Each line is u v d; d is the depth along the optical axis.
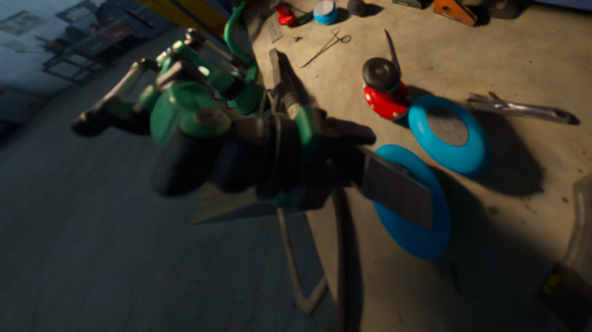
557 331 0.115
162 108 0.141
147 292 0.788
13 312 0.942
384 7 0.483
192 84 0.167
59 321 0.835
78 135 0.124
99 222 1.142
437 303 0.150
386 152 0.207
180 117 0.129
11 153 2.495
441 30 0.354
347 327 0.154
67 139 2.156
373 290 0.166
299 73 0.420
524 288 0.141
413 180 0.142
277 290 0.649
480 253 0.159
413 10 0.429
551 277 0.137
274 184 0.114
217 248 0.808
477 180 0.192
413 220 0.127
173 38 3.634
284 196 0.132
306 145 0.132
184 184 0.099
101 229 1.100
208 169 0.109
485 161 0.174
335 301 0.170
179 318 0.692
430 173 0.184
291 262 0.203
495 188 0.183
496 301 0.141
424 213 0.132
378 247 0.184
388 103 0.248
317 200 0.122
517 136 0.204
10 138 2.970
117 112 0.142
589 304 0.117
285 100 0.344
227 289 0.700
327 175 0.130
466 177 0.196
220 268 0.754
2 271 1.151
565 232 0.151
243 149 0.116
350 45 0.424
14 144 2.702
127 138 1.698
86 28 3.725
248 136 0.124
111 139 1.790
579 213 0.149
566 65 0.236
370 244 0.187
